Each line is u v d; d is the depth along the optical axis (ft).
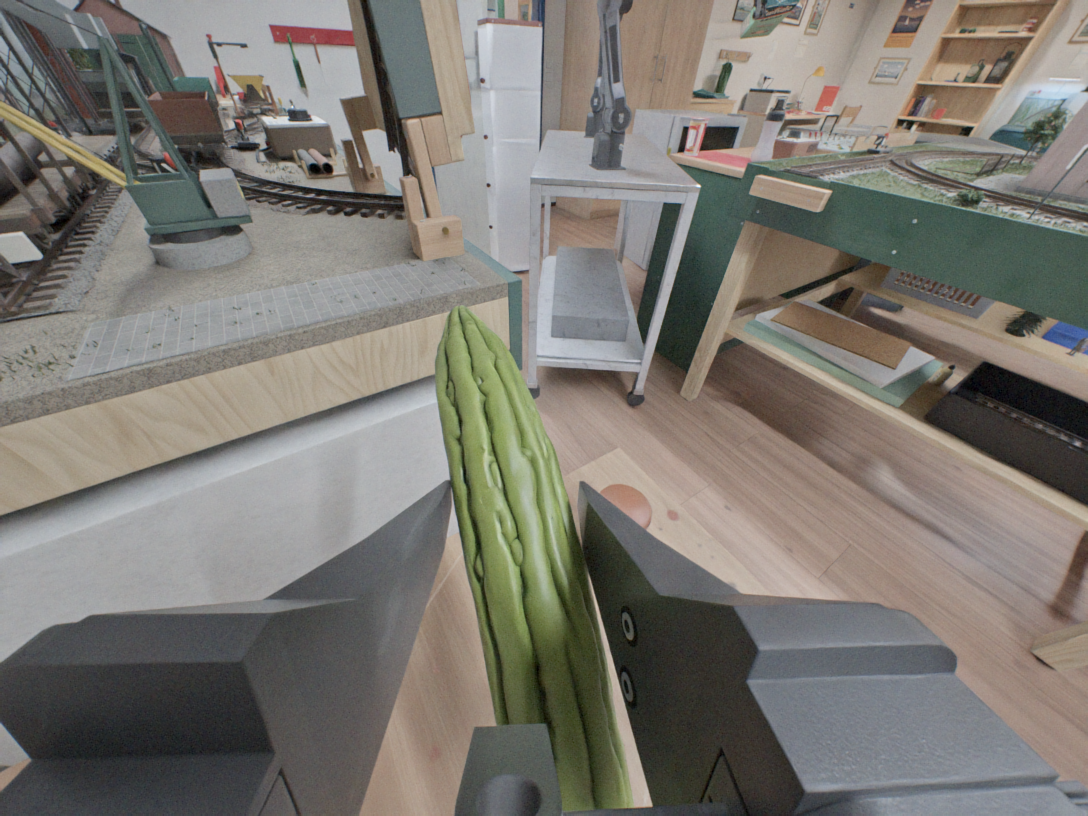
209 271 1.322
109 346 0.964
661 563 0.259
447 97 1.231
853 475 4.301
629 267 8.604
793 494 4.075
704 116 6.818
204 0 6.261
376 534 0.283
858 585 3.362
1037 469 2.852
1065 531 3.848
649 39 8.893
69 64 3.672
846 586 3.351
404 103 1.178
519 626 0.312
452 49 1.195
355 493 1.541
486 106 6.180
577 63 9.441
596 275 5.637
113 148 2.087
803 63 14.496
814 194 2.927
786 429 4.826
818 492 4.106
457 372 0.415
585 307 4.870
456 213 9.412
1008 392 3.444
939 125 14.289
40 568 1.044
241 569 1.445
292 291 1.223
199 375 0.984
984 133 13.490
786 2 3.312
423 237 1.392
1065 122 3.491
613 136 3.445
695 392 5.042
